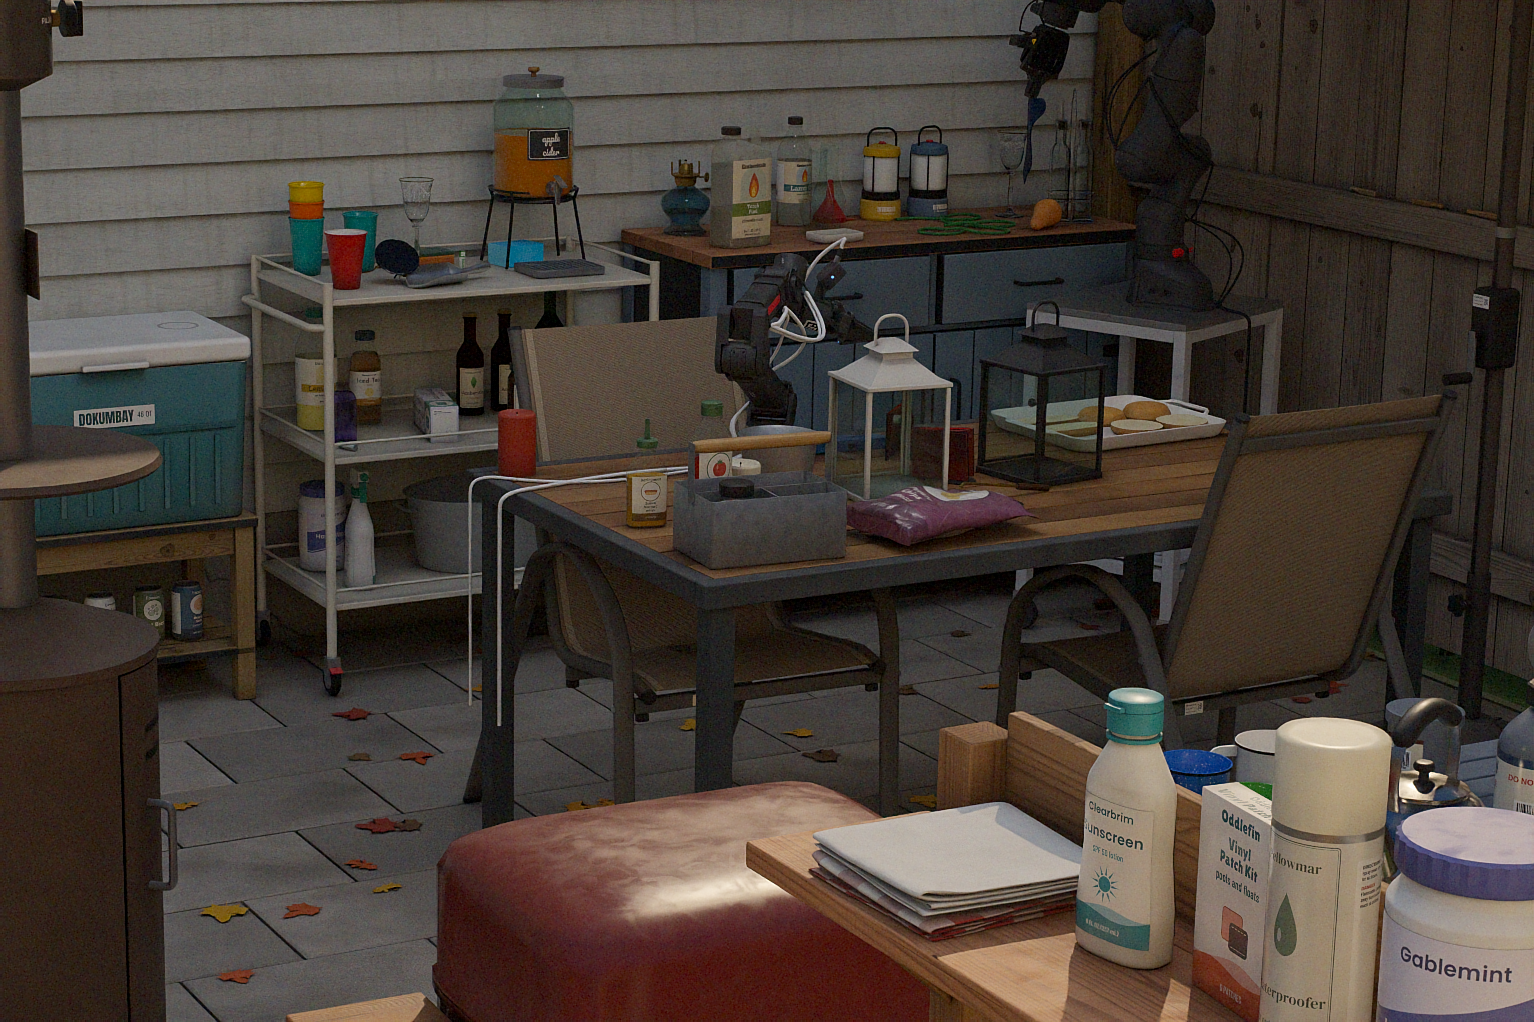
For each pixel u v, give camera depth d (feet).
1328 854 5.767
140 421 20.958
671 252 23.238
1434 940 5.432
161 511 21.205
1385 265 23.378
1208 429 19.488
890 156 24.536
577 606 18.703
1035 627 24.073
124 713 13.765
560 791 20.001
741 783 20.245
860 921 6.841
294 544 23.045
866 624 24.062
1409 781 10.771
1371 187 23.429
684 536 16.350
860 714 21.773
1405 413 17.323
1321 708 22.143
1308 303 24.207
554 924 9.331
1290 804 5.786
